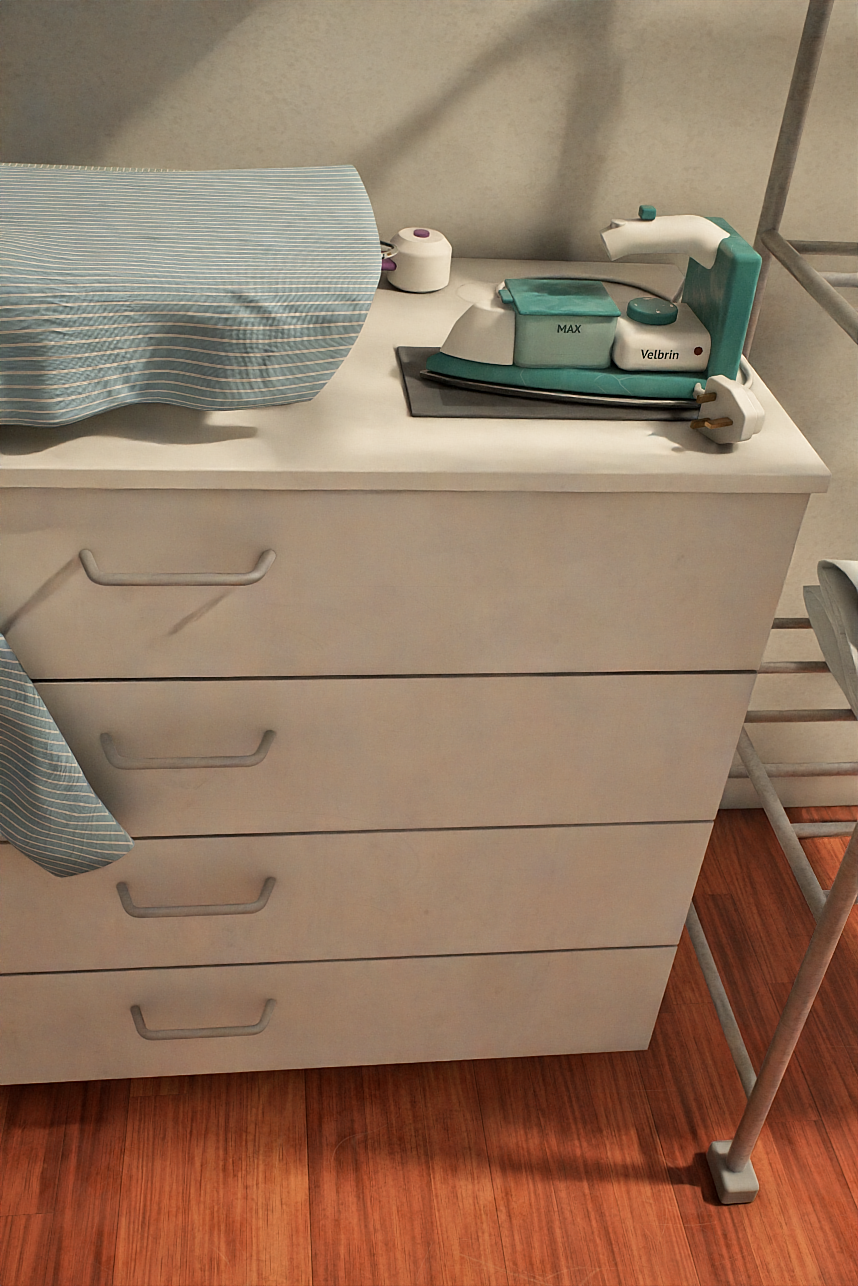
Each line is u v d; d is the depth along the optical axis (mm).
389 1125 1390
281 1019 1313
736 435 972
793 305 1380
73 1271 1237
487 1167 1358
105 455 909
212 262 912
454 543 977
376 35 1168
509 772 1133
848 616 1403
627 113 1236
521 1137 1390
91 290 861
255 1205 1305
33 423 886
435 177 1253
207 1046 1327
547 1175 1355
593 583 1015
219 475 909
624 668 1073
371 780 1120
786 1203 1349
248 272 895
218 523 942
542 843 1195
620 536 990
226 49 1161
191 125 1197
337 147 1225
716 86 1230
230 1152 1350
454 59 1188
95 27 1138
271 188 1063
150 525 936
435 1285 1251
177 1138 1359
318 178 1087
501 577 1001
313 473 916
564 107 1226
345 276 894
